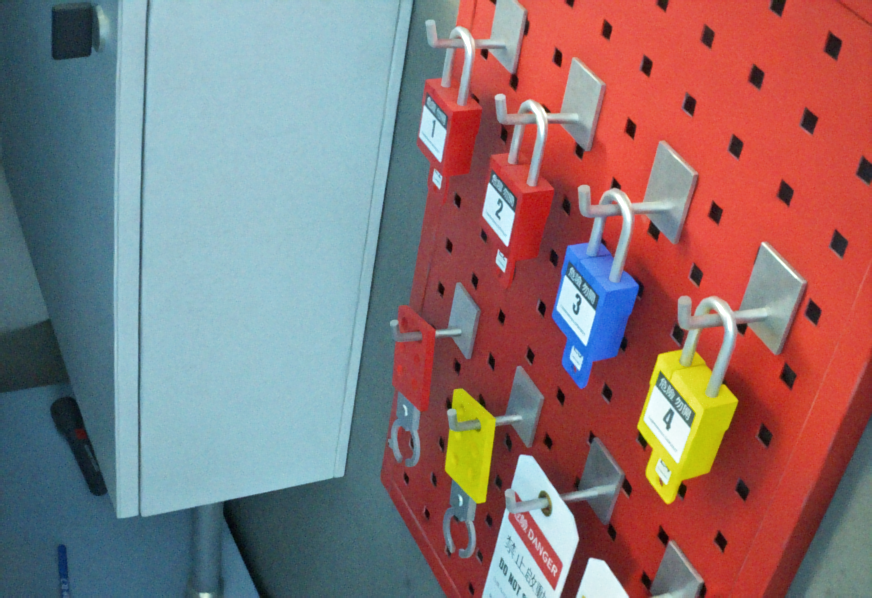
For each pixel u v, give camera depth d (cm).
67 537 153.2
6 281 189.2
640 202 68.4
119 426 106.9
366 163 101.2
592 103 70.6
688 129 63.6
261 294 104.6
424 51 94.1
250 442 114.2
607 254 67.7
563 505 72.8
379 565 117.8
